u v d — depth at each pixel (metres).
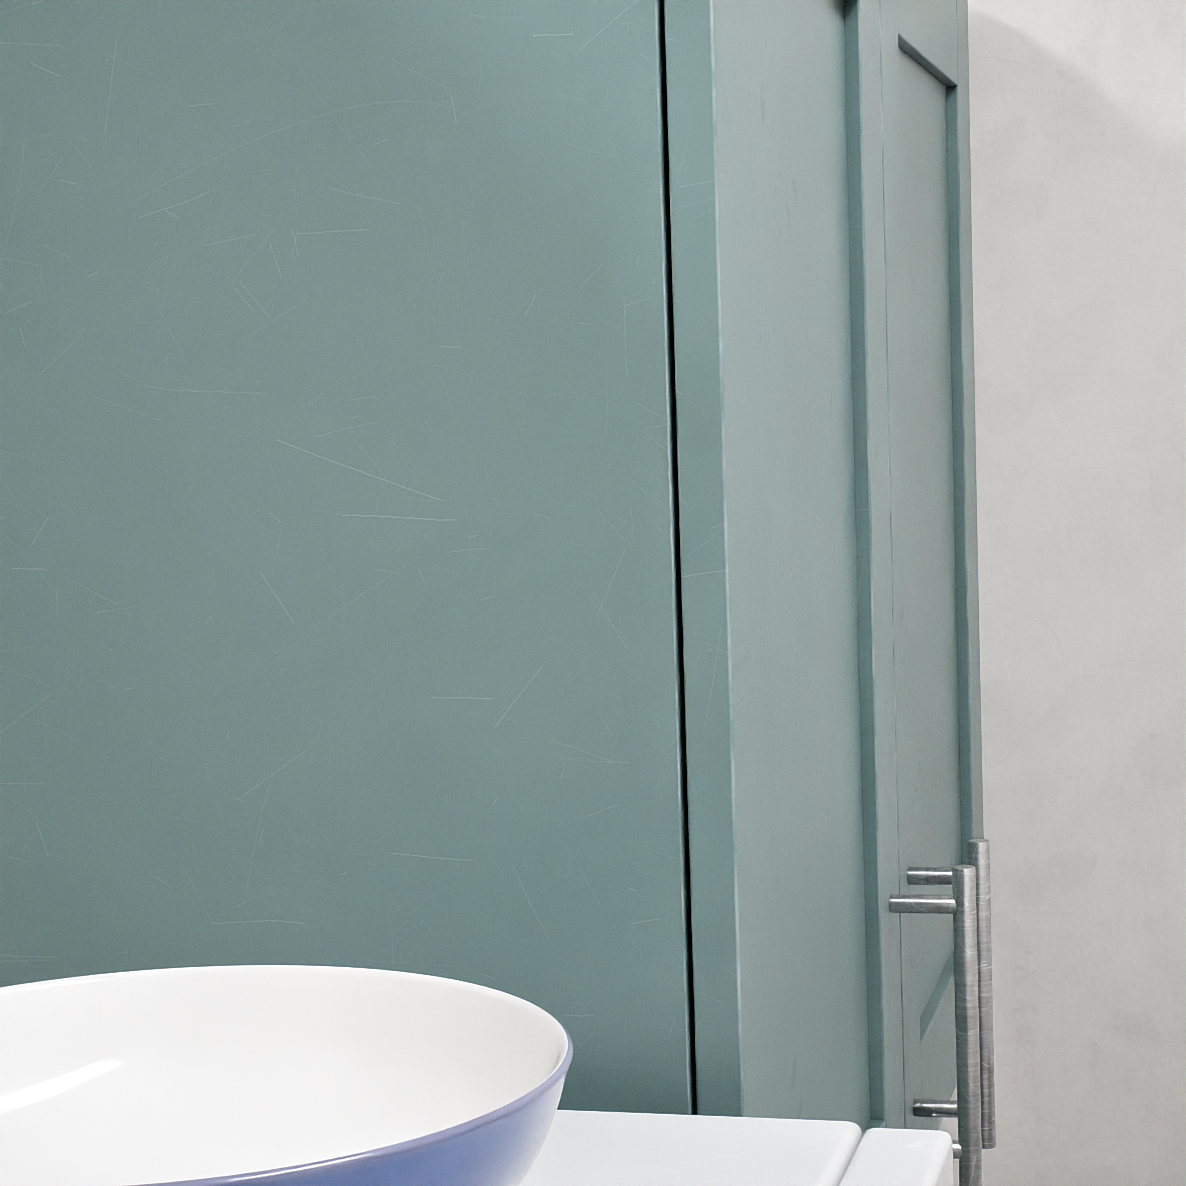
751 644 0.992
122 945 1.021
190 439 0.995
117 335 0.998
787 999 1.105
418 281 0.967
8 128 1.001
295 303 0.980
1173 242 1.773
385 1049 0.820
